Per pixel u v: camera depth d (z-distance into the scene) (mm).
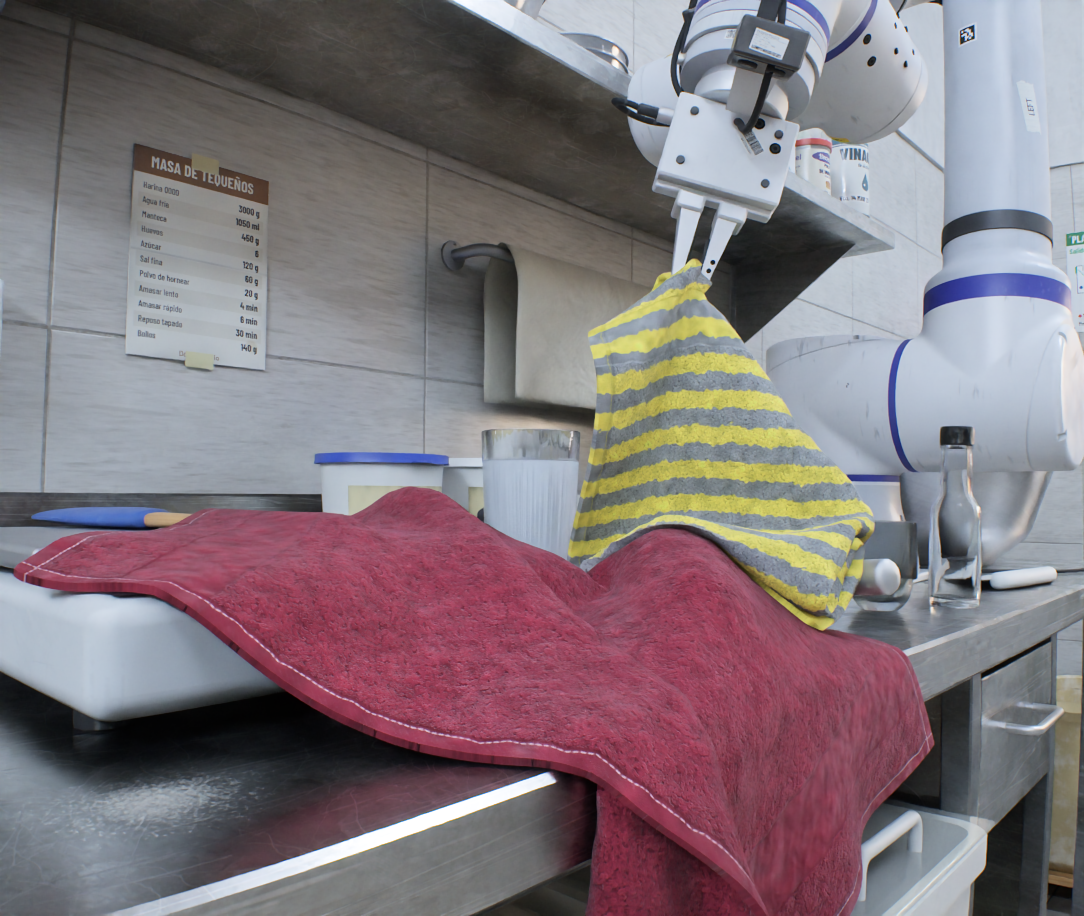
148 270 874
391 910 270
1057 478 2589
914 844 729
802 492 601
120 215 857
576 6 1387
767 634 474
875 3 657
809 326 1976
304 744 362
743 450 602
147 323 872
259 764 335
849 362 1038
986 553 1272
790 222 1447
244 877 236
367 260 1076
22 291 789
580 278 1249
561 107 1023
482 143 1130
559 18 1356
